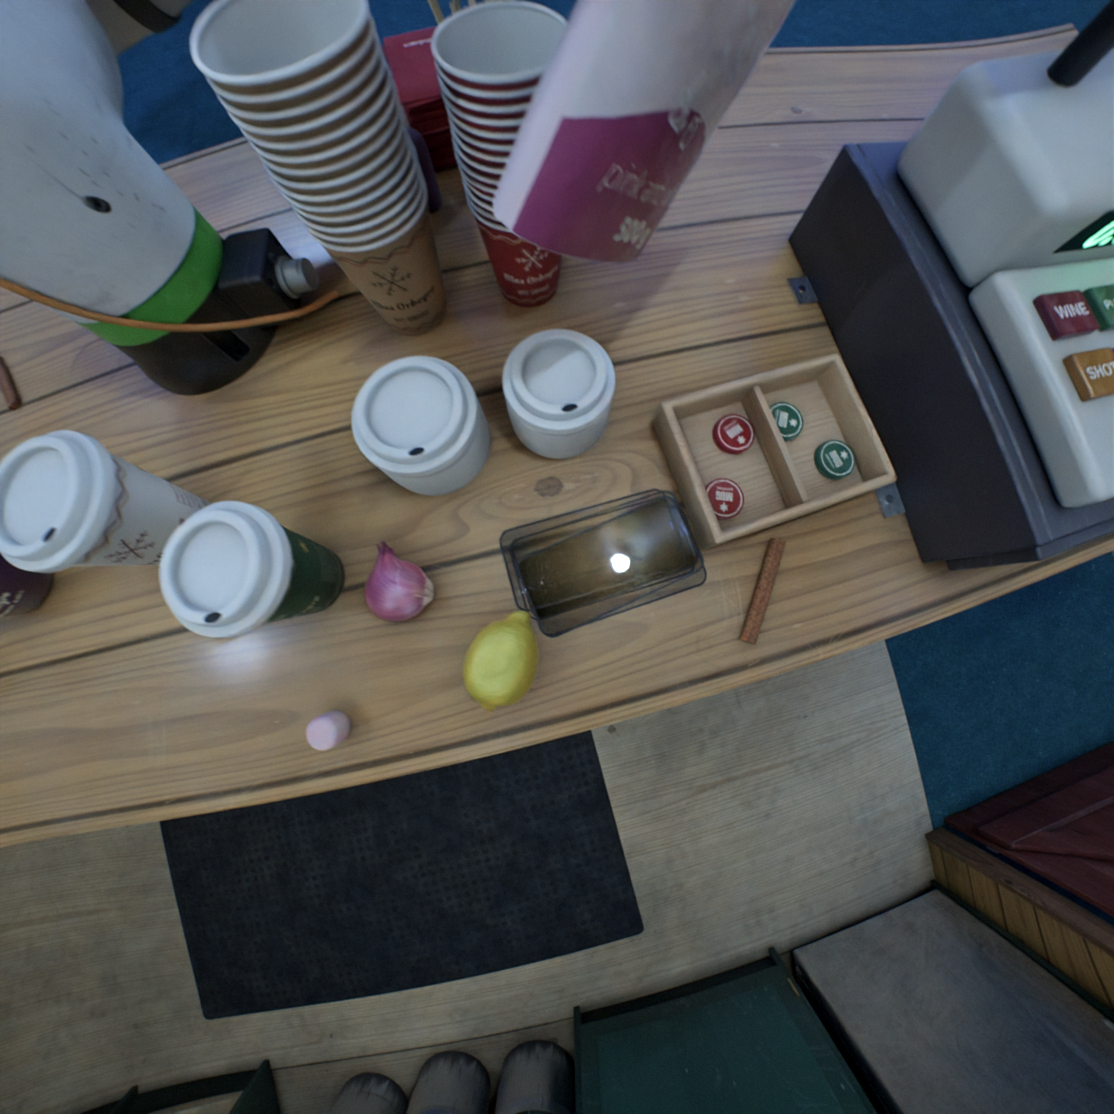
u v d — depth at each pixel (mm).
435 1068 975
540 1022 1042
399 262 265
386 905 1098
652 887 1112
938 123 222
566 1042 1031
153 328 266
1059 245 207
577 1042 936
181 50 1726
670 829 1140
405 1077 1008
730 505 314
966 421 251
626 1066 828
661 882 1114
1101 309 208
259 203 381
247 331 328
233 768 291
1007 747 1166
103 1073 997
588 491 328
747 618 307
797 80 417
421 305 316
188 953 1062
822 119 405
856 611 312
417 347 350
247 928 1077
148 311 261
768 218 376
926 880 1100
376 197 217
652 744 1181
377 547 320
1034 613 1240
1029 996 714
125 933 1067
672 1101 728
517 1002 1053
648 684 303
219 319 305
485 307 357
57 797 284
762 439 322
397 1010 1045
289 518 324
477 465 318
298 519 324
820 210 319
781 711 1195
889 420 317
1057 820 920
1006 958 793
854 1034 760
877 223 272
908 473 311
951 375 253
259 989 1045
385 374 276
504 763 1170
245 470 331
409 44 335
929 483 293
